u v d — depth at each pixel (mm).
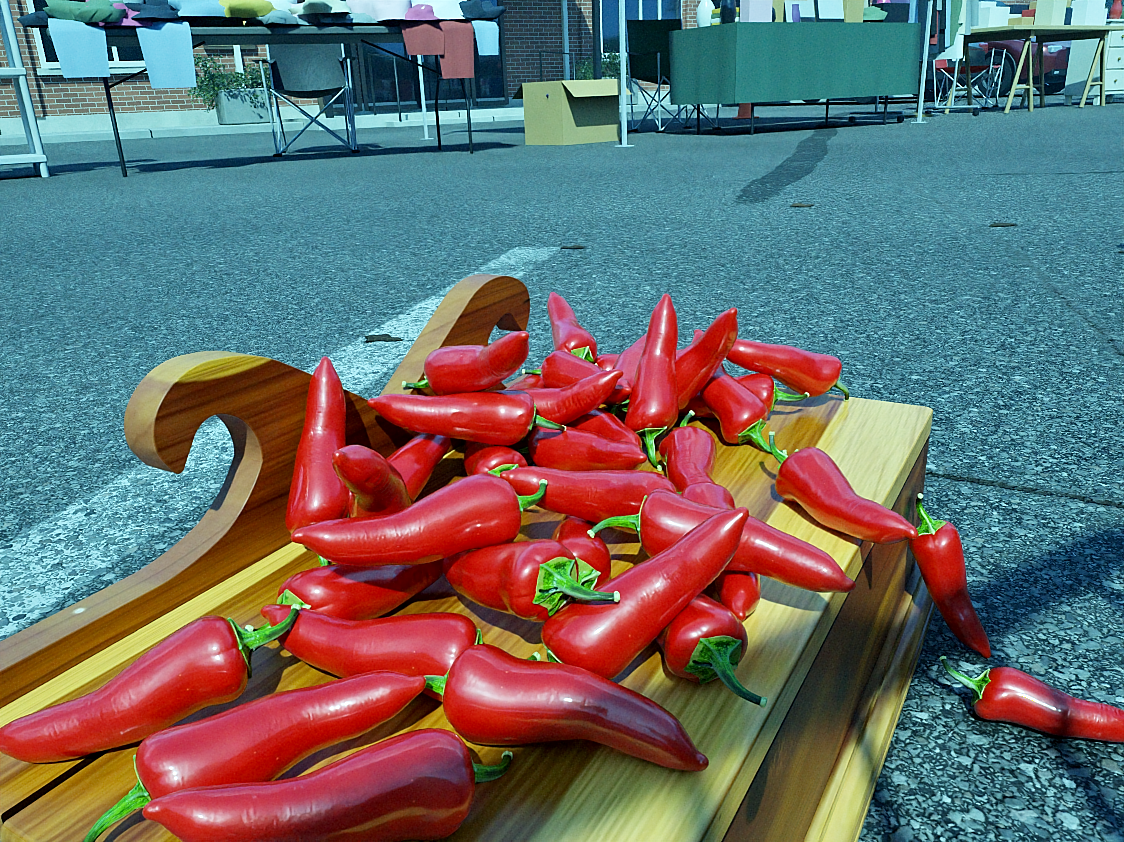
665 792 255
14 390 1087
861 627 421
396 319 1362
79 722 270
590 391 466
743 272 1602
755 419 486
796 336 1177
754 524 327
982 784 416
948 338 1138
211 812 213
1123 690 476
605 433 470
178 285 1705
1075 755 432
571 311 601
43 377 1136
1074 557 609
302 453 390
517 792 257
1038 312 1245
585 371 511
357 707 260
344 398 404
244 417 376
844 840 379
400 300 1493
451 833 236
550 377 523
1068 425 839
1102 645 514
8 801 262
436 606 353
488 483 325
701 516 327
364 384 1052
